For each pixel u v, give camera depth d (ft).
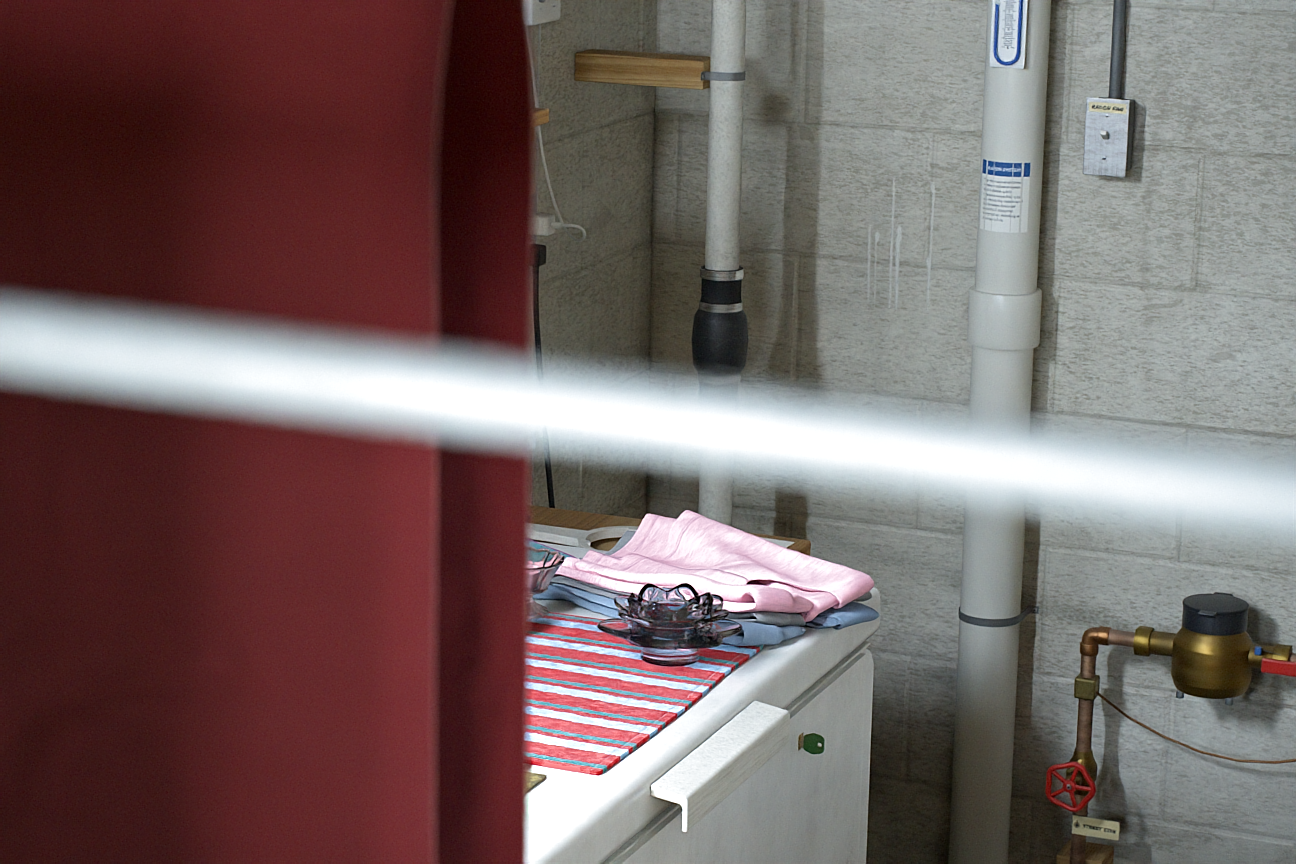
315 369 0.657
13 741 2.065
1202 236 14.795
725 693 10.304
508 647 2.052
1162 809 15.458
